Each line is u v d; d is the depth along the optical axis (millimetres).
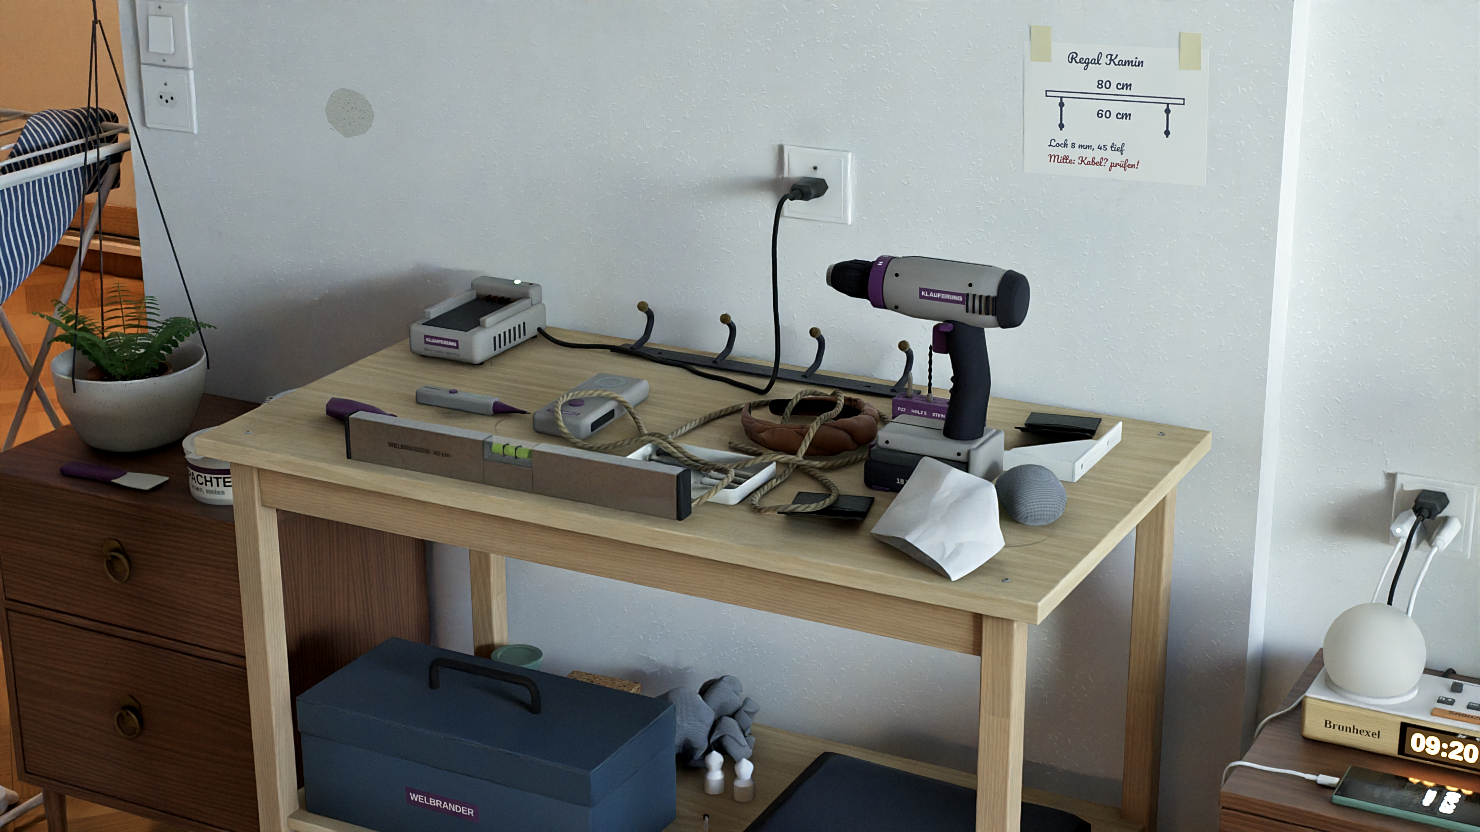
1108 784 2885
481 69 3003
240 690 2996
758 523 2408
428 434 2529
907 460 2464
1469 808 2336
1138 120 2614
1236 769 2437
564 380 2837
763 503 2460
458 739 2677
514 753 2644
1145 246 2655
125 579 3016
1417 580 2553
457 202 3083
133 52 3265
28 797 3498
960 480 2333
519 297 2977
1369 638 2438
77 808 3466
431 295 3148
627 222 2969
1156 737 2755
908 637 2327
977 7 2664
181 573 2983
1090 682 2854
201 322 3162
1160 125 2604
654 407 2743
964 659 2928
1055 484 2391
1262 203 2577
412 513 2579
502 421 2702
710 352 2934
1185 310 2656
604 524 2427
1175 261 2644
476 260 3097
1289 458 2720
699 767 2919
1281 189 2566
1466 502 2628
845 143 2793
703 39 2841
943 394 2779
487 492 2494
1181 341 2669
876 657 2988
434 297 3147
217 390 3380
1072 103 2644
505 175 3035
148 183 3324
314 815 2819
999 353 2780
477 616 3172
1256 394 2646
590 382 2748
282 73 3155
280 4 3122
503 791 2669
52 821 3276
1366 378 2648
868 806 2757
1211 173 2594
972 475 2343
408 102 3072
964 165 2729
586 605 3182
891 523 2333
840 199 2808
